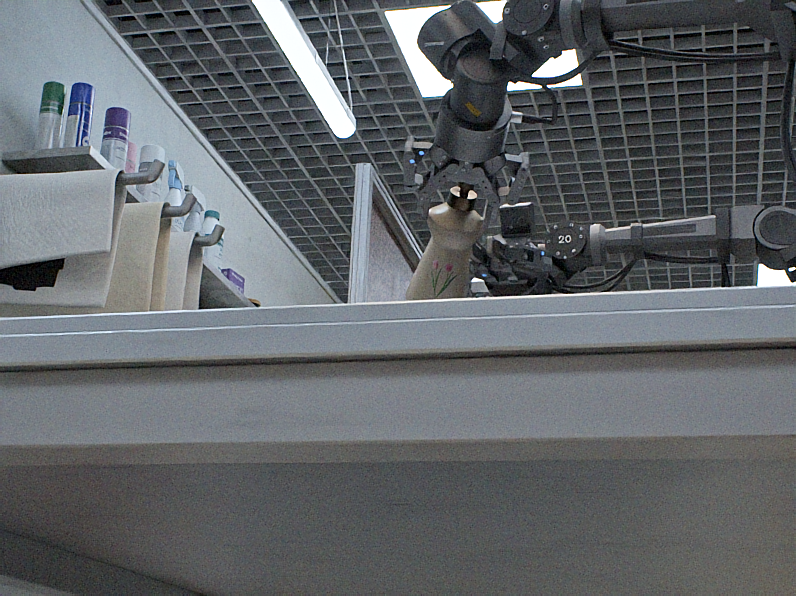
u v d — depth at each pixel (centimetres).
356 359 70.0
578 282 641.7
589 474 95.1
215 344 71.4
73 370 74.4
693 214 553.6
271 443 69.8
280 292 476.5
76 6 328.7
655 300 66.1
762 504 102.6
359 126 492.0
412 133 496.6
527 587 159.3
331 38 430.6
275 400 70.5
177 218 349.1
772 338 63.6
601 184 536.1
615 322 65.9
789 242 161.6
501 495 104.3
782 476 92.6
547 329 66.7
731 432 63.6
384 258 331.5
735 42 420.4
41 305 230.3
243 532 128.9
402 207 563.2
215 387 71.7
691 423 64.3
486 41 133.0
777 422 63.2
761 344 64.2
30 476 106.3
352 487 104.2
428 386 68.5
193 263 261.4
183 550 143.1
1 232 232.4
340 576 157.9
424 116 486.5
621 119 474.4
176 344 72.0
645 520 111.8
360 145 512.3
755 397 63.9
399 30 423.2
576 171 518.9
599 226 172.0
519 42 129.0
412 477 99.2
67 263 232.1
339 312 70.5
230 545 137.8
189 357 71.6
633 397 65.4
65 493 113.0
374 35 432.2
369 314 70.0
